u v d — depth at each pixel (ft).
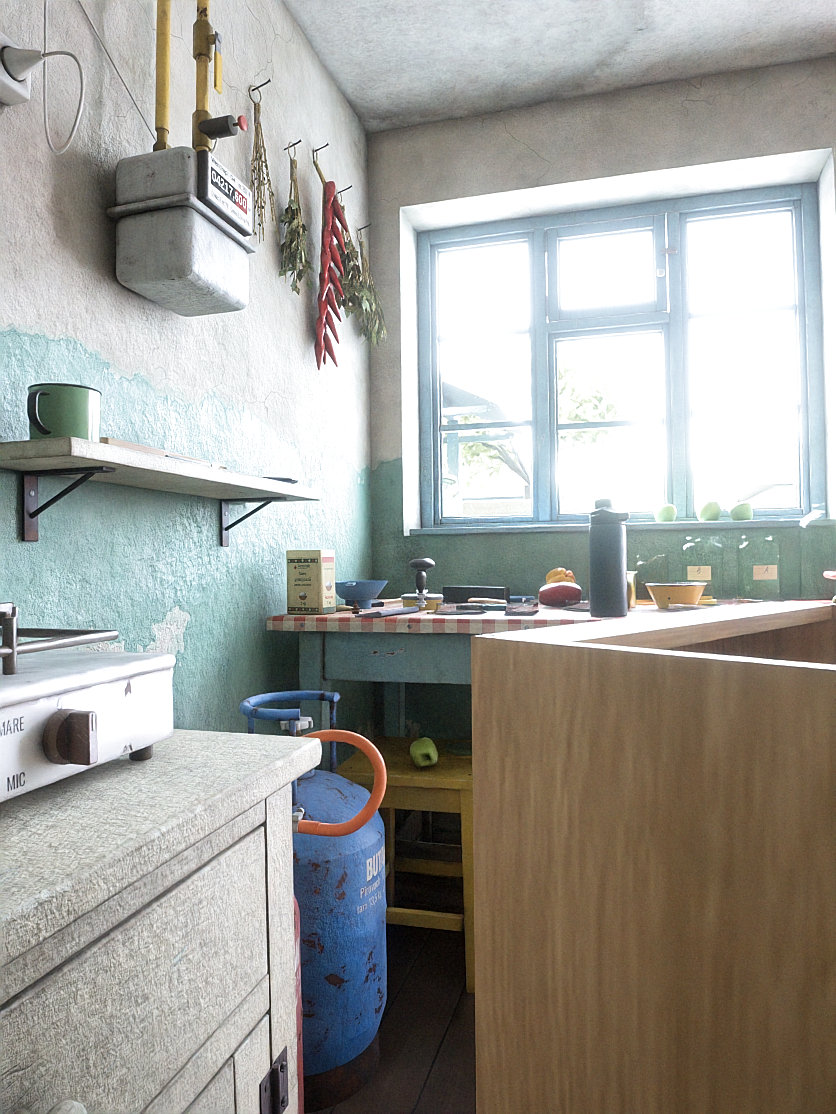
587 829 1.460
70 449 2.672
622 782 1.399
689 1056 1.291
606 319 7.253
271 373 5.309
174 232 3.482
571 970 1.489
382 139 7.289
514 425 7.566
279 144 5.463
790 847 1.162
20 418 3.102
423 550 7.157
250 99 5.039
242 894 1.793
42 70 3.204
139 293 3.741
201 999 1.611
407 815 7.197
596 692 1.443
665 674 1.330
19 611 3.085
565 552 6.780
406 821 6.448
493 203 7.167
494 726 1.649
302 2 5.525
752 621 2.150
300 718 4.149
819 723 1.130
